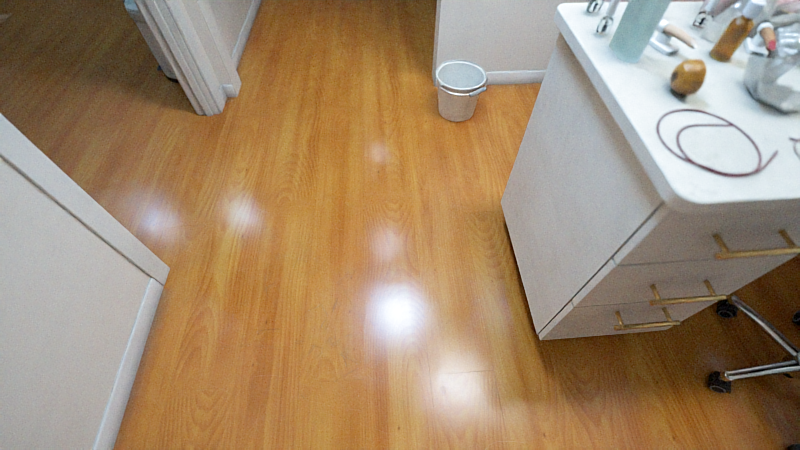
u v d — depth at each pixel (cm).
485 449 95.1
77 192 89.0
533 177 99.7
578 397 102.0
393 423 98.8
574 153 76.9
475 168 152.3
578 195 76.3
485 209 140.1
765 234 59.1
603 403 101.0
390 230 134.9
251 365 107.7
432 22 222.2
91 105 179.5
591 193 71.3
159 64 184.8
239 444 96.0
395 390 103.6
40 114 176.3
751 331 111.9
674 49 65.3
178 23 138.9
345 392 103.4
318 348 110.5
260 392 103.4
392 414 100.1
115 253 102.3
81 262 90.3
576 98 74.6
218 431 97.7
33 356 75.9
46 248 80.8
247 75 192.0
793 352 96.6
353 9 232.6
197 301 119.4
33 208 78.2
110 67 198.8
